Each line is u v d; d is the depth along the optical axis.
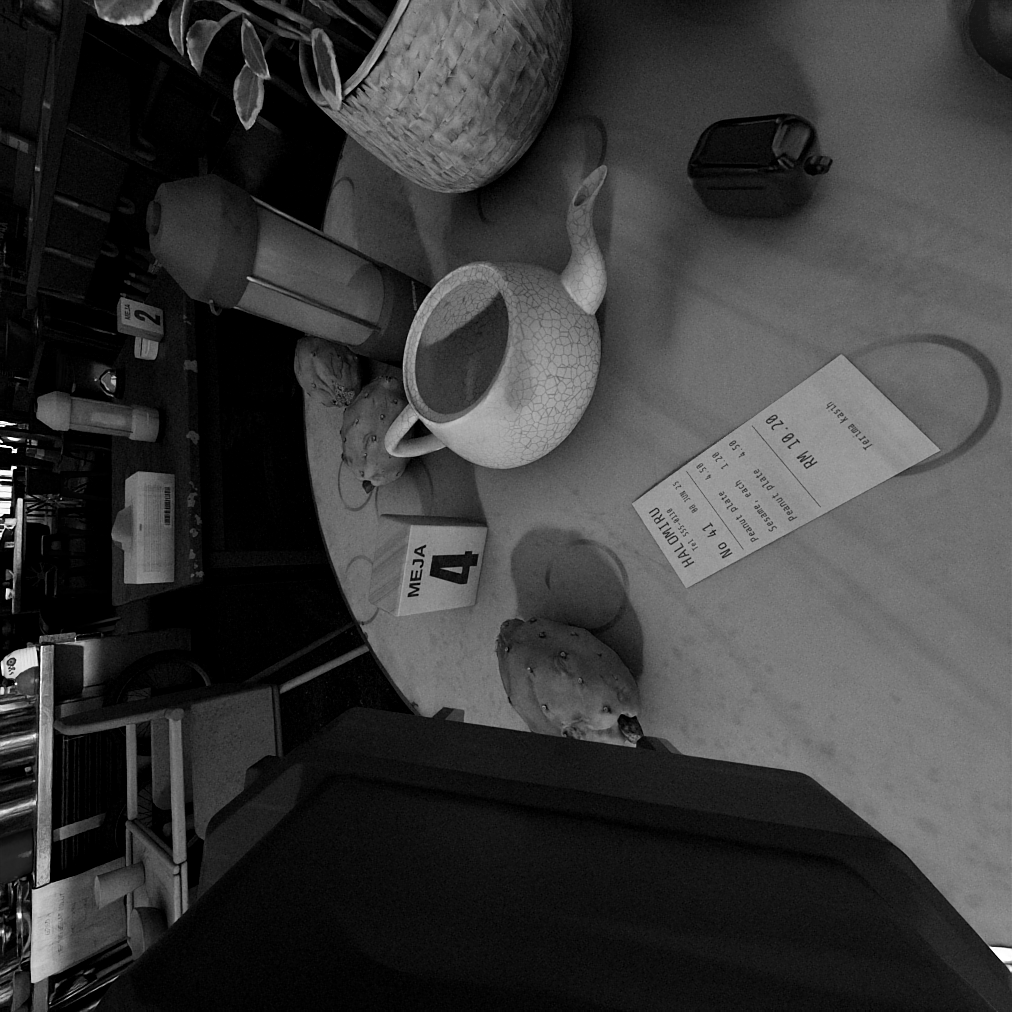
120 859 2.309
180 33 0.236
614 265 0.292
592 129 0.305
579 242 0.232
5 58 2.251
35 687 2.214
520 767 0.078
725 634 0.243
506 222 0.354
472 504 0.371
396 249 0.449
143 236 3.399
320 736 0.083
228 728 1.006
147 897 1.022
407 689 0.421
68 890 2.156
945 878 0.186
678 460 0.262
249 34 0.255
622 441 0.285
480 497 0.365
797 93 0.227
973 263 0.185
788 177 0.197
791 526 0.224
